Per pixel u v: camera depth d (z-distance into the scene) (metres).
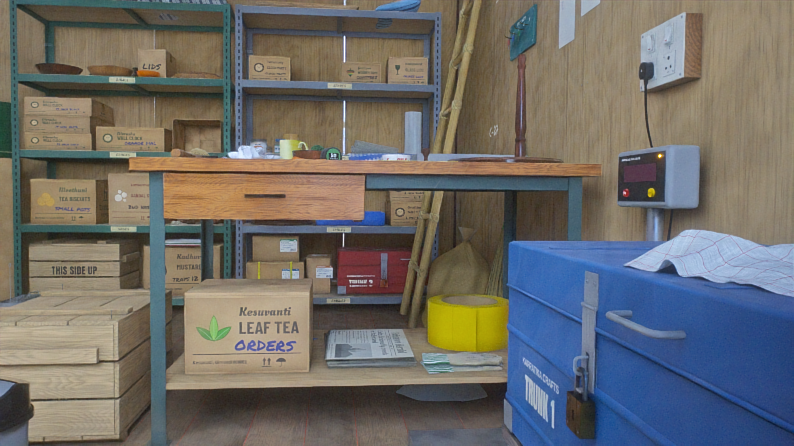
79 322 1.654
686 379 0.558
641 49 1.549
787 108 1.111
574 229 1.763
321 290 3.724
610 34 1.826
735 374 0.487
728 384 0.495
